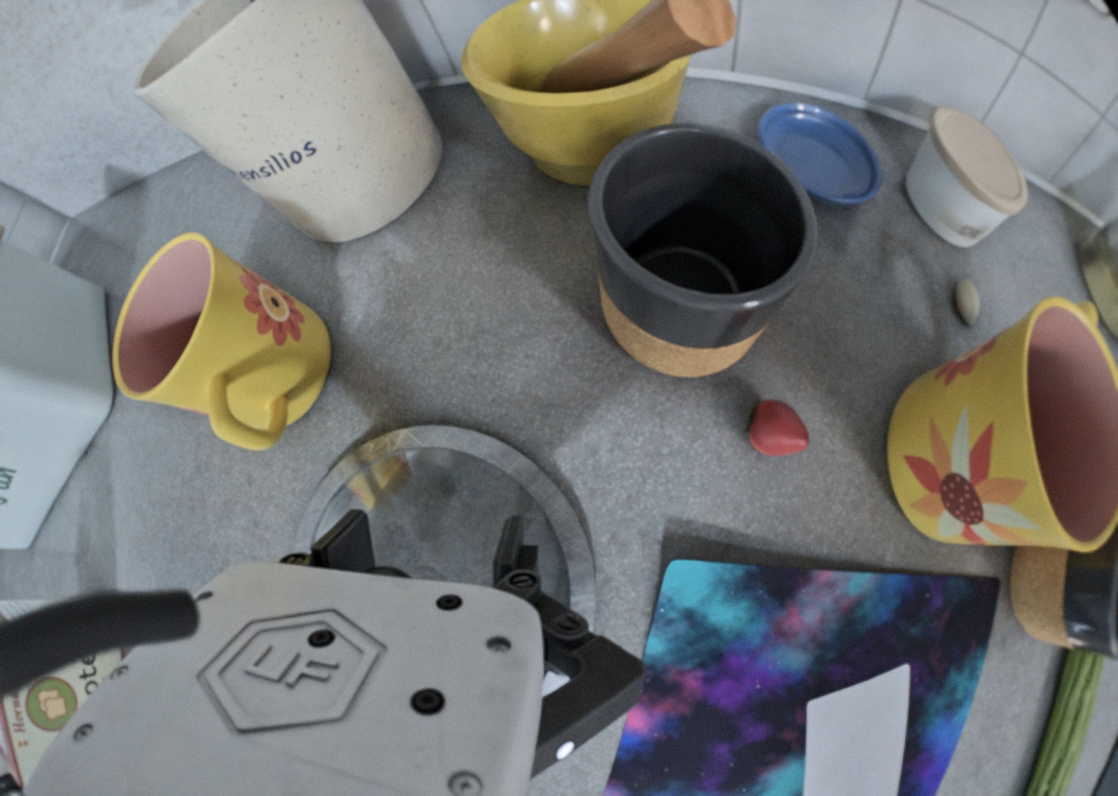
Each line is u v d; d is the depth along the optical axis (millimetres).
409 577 173
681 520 183
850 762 127
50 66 214
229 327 181
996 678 98
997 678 98
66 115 293
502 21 174
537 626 98
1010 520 72
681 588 171
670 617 174
